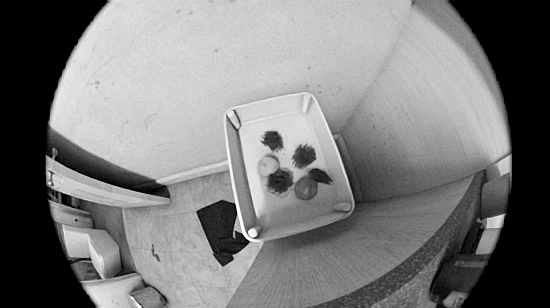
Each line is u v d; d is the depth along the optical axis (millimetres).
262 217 426
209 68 313
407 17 161
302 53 340
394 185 526
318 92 521
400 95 378
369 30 254
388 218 296
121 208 938
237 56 307
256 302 123
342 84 493
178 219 937
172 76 285
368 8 181
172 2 105
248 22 223
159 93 312
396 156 489
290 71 400
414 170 396
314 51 337
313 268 197
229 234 905
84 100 123
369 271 125
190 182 1023
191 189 1007
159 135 481
